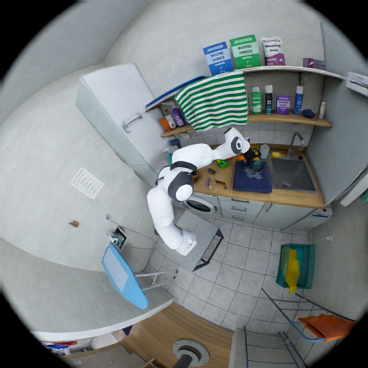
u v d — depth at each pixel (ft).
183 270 3.898
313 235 2.234
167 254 4.660
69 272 1.278
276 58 0.628
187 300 2.925
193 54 1.297
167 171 1.278
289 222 2.447
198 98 1.195
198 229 2.663
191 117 1.558
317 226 2.140
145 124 2.605
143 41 1.005
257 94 1.422
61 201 1.614
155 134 3.008
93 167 2.451
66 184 1.744
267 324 1.180
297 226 2.697
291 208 1.875
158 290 3.280
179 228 1.916
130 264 3.745
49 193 1.287
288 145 2.191
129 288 1.630
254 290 2.371
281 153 2.364
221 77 0.868
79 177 2.084
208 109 1.326
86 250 2.156
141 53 1.333
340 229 0.998
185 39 0.975
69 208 1.829
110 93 1.486
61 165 1.557
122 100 1.808
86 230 2.268
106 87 1.341
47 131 0.973
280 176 2.563
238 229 4.194
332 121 0.683
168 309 2.773
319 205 1.190
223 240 4.166
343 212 1.020
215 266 3.580
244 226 4.158
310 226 2.281
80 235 2.063
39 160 0.945
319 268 1.256
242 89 0.892
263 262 2.909
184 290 3.267
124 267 2.057
